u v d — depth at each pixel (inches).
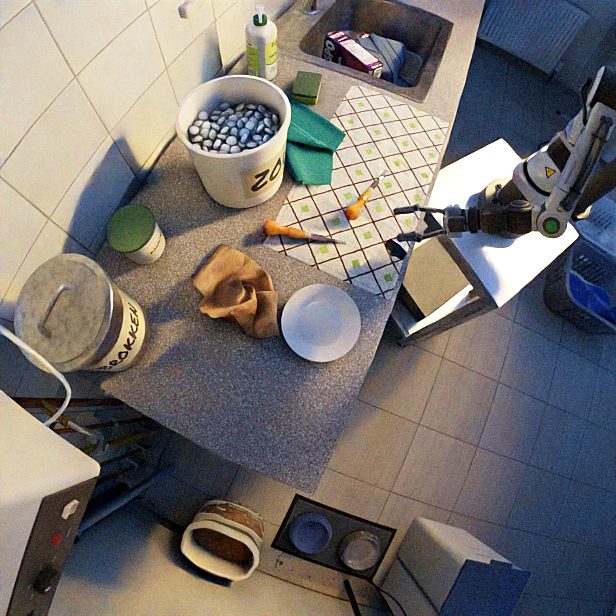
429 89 34.39
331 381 25.64
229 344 25.99
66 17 14.38
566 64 79.20
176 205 28.90
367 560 50.94
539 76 87.95
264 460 23.82
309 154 30.70
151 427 56.54
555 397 61.37
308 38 37.10
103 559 33.08
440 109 33.77
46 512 10.68
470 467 57.20
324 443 24.38
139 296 26.58
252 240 28.34
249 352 25.91
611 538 52.50
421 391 60.78
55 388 28.83
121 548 37.44
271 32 27.90
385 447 57.81
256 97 25.27
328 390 25.45
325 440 24.44
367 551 51.85
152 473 54.29
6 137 15.03
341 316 26.69
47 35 13.99
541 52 77.82
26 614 9.98
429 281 55.95
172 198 29.07
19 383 23.61
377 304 27.43
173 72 26.67
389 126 32.46
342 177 30.40
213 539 44.54
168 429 56.67
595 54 70.75
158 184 29.41
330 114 32.49
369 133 32.03
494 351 63.44
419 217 29.79
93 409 37.54
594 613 47.01
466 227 21.50
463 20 39.86
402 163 31.25
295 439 24.36
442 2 40.96
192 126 24.29
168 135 30.99
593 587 49.14
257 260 27.90
